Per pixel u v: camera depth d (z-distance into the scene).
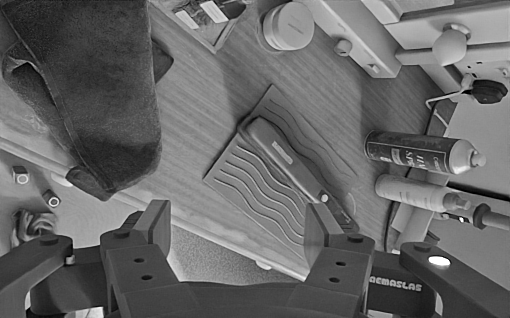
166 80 0.533
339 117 0.701
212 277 1.515
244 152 0.607
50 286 0.117
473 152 0.601
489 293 0.102
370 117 0.741
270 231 0.653
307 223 0.170
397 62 0.684
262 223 0.643
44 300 0.117
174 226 1.406
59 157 0.478
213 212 0.597
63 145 0.465
